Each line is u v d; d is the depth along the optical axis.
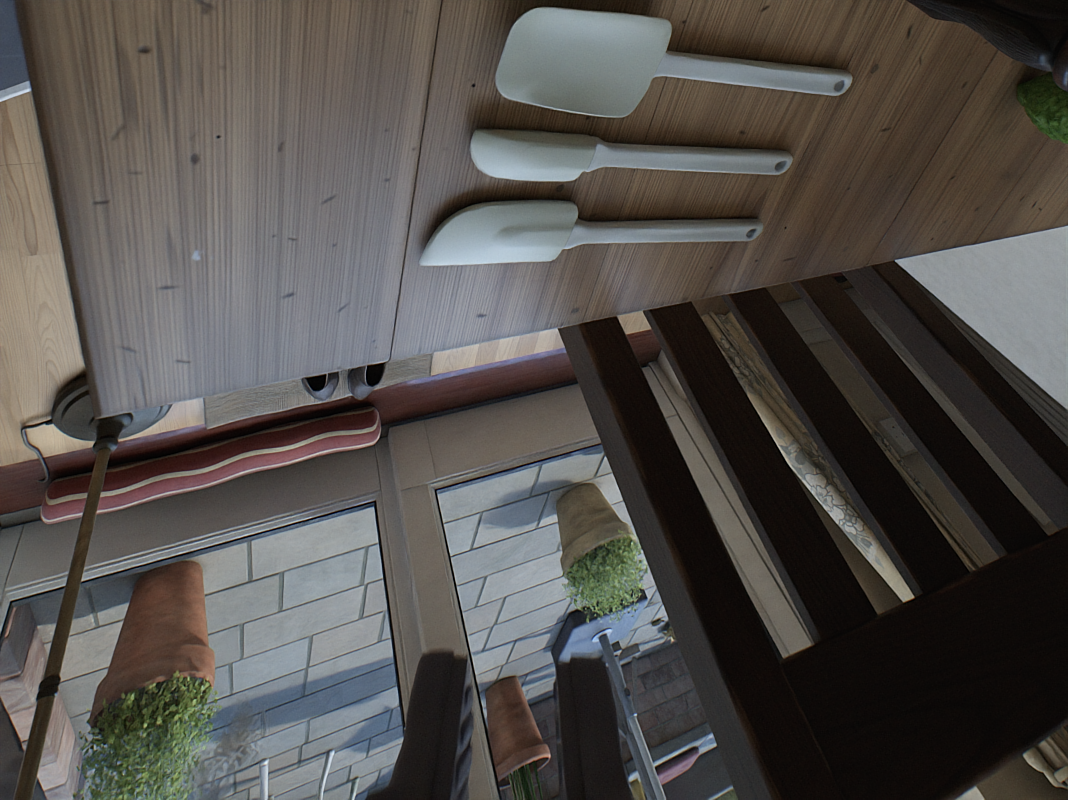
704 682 0.335
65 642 0.979
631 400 0.438
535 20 0.258
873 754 0.315
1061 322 1.135
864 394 1.845
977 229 0.531
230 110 0.249
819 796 0.293
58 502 1.333
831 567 0.390
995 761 0.325
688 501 0.391
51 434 1.327
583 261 0.373
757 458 0.439
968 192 0.493
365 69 0.260
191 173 0.257
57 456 1.362
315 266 0.305
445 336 0.364
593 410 0.454
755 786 0.299
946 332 0.569
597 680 0.114
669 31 0.281
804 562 0.389
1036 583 0.407
